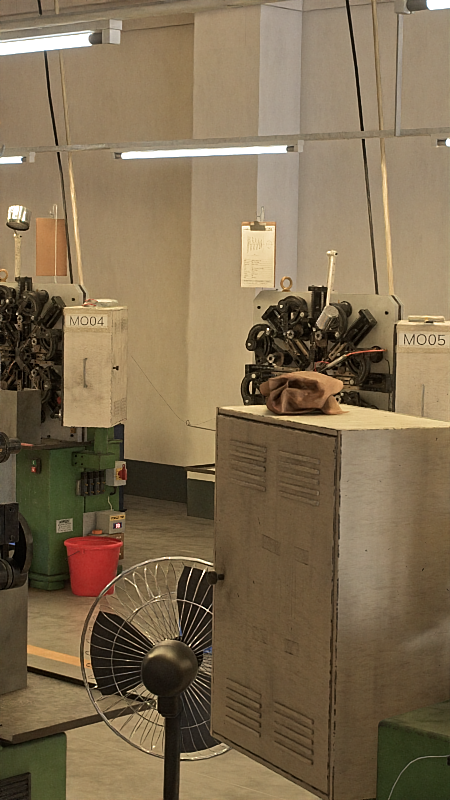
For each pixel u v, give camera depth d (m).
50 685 4.022
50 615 8.559
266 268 8.262
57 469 9.187
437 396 7.311
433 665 2.833
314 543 2.792
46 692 3.957
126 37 12.703
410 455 2.778
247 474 2.984
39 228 9.323
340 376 7.957
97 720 3.728
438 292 10.896
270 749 2.943
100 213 12.988
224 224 11.556
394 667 2.798
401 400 7.333
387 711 2.798
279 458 2.891
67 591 9.176
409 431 2.773
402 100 11.014
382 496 2.760
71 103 13.147
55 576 9.209
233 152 8.063
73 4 12.975
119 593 9.146
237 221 11.475
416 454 2.783
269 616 2.935
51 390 9.222
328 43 11.404
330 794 2.769
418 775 2.454
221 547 3.090
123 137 12.777
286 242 11.594
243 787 5.833
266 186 11.405
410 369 7.317
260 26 11.252
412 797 2.464
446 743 2.418
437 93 10.826
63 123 13.220
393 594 2.785
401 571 2.788
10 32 4.141
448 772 2.418
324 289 8.012
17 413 9.019
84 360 8.703
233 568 3.050
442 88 10.798
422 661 2.822
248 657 3.007
